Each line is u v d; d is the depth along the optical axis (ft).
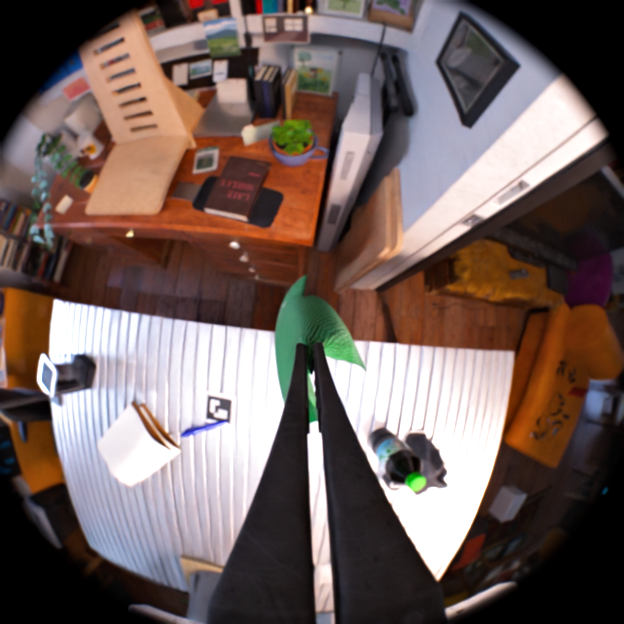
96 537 1.324
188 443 1.564
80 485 1.427
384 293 4.736
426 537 1.522
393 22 1.117
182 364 1.656
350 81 2.523
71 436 1.484
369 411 1.642
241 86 2.058
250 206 2.105
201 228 2.189
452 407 1.663
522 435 3.118
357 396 1.651
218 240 2.645
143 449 1.357
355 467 0.199
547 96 0.375
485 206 1.363
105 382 1.574
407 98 1.577
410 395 1.663
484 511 4.262
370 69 2.234
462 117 0.924
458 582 3.870
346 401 1.683
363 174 2.321
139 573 1.306
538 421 3.088
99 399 1.567
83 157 2.247
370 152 1.939
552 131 0.521
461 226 1.740
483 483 1.594
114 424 1.412
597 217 1.608
